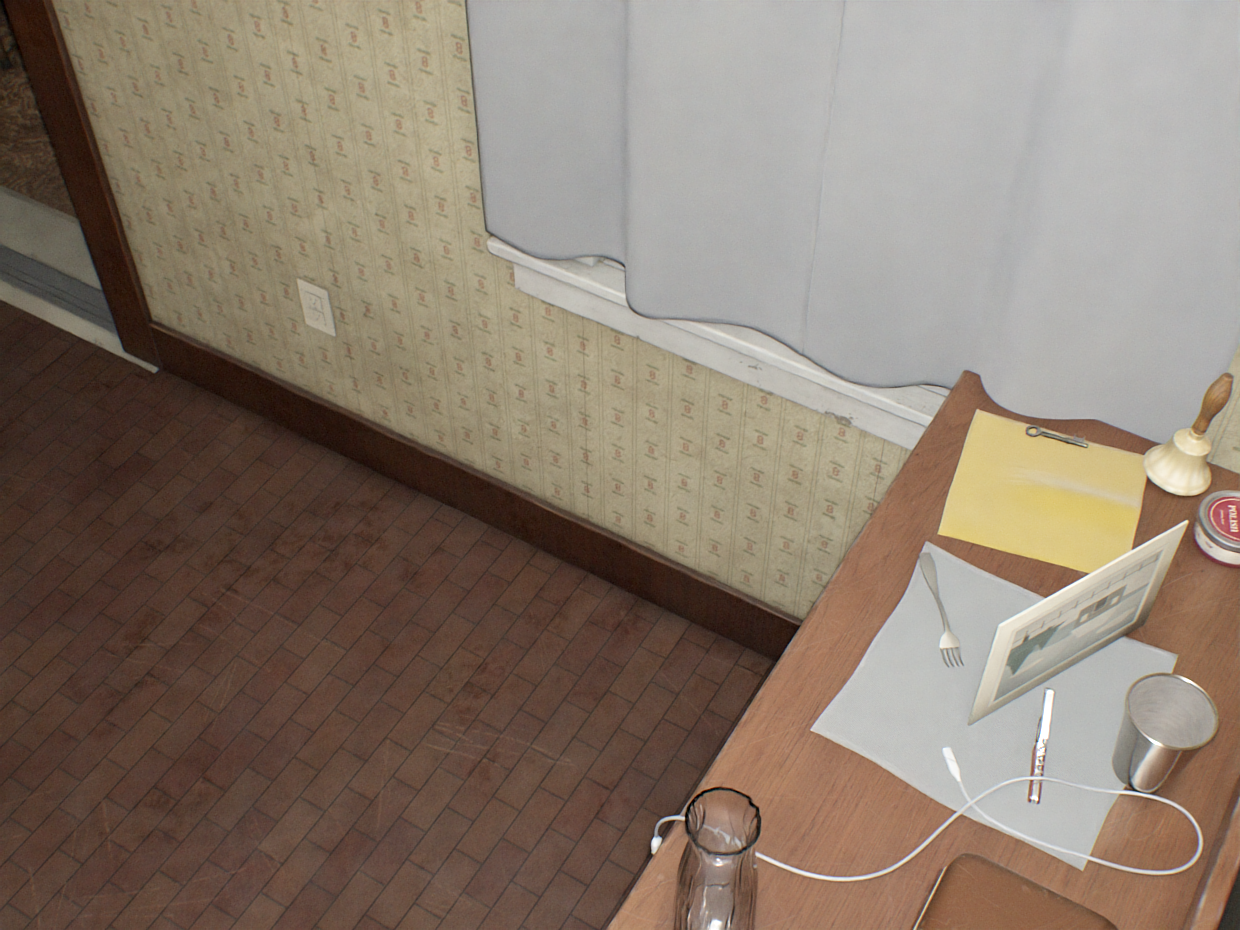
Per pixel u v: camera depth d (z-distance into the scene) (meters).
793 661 1.674
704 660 2.785
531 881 2.497
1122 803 1.555
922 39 1.672
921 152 1.780
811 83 1.821
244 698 2.738
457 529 2.996
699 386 2.406
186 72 2.576
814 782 1.573
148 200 2.907
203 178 2.759
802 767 1.585
